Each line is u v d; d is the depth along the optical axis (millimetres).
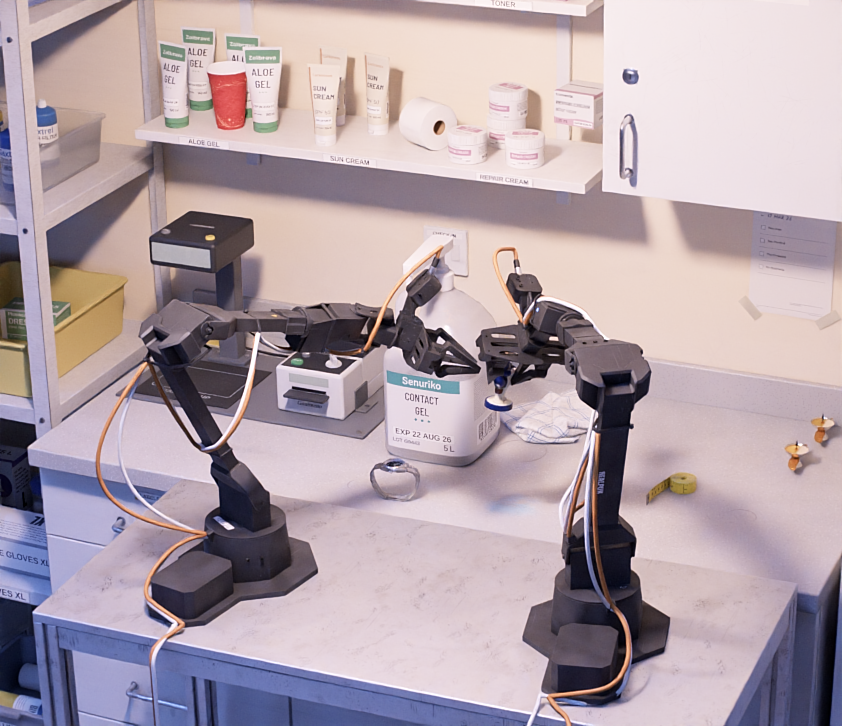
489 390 3830
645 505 3673
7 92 3831
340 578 3409
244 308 4362
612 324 4070
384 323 3444
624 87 3611
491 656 3189
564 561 3185
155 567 3342
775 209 3579
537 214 4052
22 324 4340
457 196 4105
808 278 3879
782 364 3960
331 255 4261
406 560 3458
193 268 4007
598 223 4008
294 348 3384
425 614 3303
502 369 3434
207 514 3612
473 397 3773
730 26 3500
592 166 3819
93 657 4069
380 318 3416
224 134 4022
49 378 4028
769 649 3238
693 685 3103
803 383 3937
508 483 3757
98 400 4098
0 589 4258
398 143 3954
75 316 4182
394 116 4099
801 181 3544
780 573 3450
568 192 3995
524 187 4043
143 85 4251
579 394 3018
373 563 3451
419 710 3120
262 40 4154
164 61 4044
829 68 3458
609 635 3129
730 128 3561
